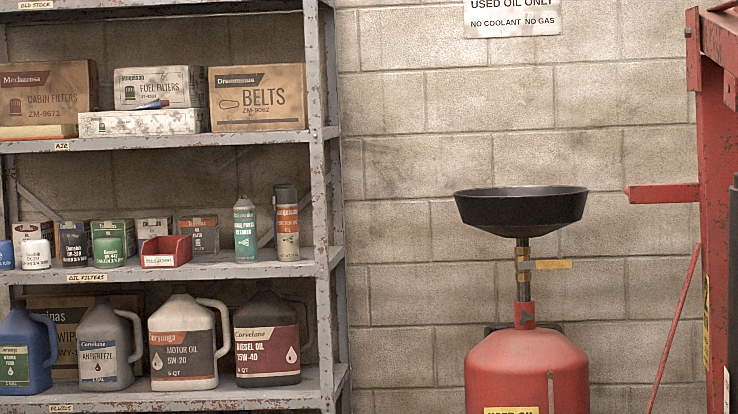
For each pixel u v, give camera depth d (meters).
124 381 3.766
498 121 3.917
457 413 4.010
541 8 3.872
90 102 3.889
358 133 3.960
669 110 3.866
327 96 3.959
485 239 3.953
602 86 3.879
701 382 3.934
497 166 3.929
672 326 2.573
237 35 3.968
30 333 3.729
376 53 3.932
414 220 3.969
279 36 3.956
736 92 2.191
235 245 3.626
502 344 3.541
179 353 3.702
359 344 4.020
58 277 3.600
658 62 3.857
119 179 4.043
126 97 3.762
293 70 3.577
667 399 3.946
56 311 3.935
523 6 3.876
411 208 3.967
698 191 2.595
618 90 3.875
